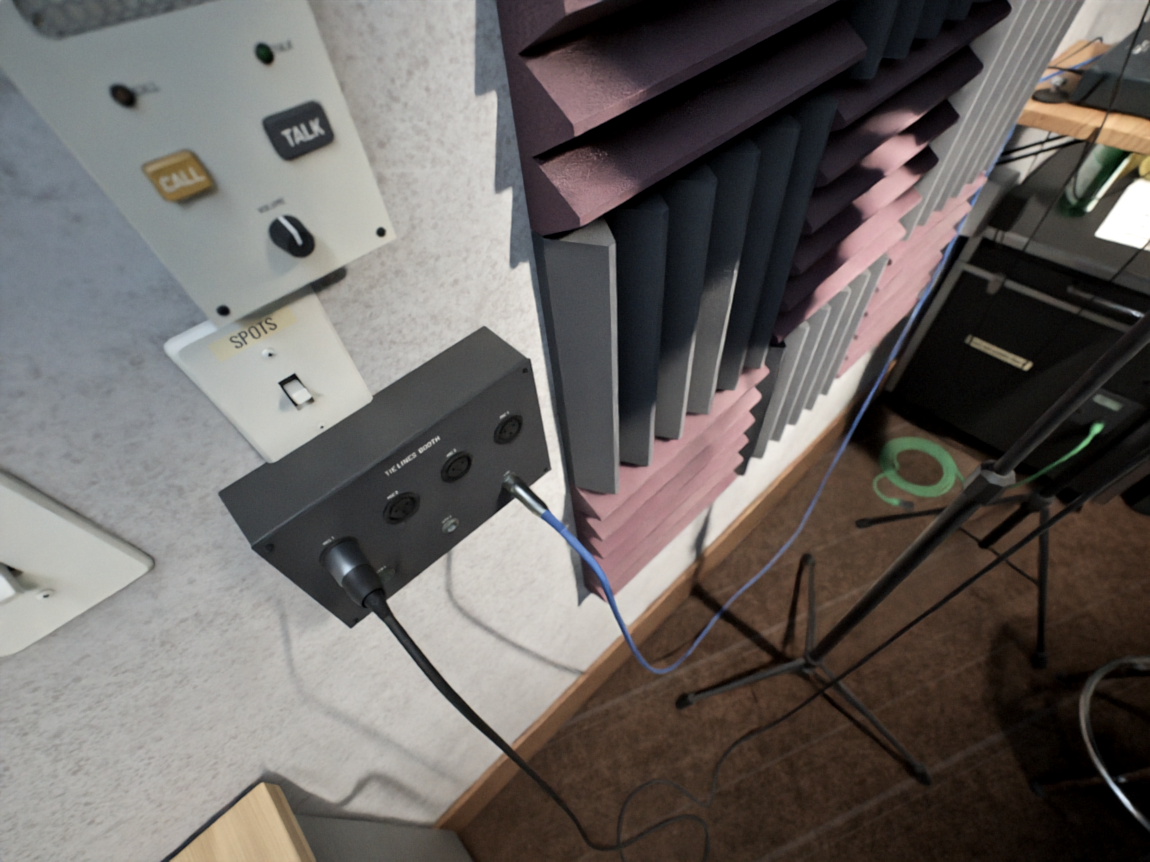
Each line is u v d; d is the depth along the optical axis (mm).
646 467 637
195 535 321
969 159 841
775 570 1478
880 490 1604
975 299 1380
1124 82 833
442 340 368
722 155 416
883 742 1229
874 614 1395
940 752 1213
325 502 306
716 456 775
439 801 976
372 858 663
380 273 307
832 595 1429
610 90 290
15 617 273
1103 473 1408
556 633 895
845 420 1621
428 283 334
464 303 363
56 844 389
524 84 286
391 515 352
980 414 1548
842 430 1687
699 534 1196
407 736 709
